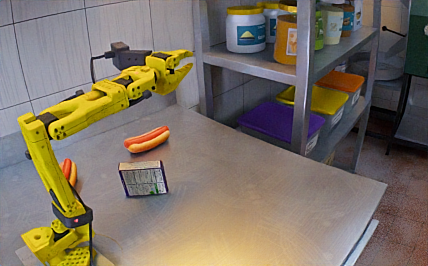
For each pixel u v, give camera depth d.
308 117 0.725
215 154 0.643
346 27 1.040
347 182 0.492
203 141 0.701
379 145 1.814
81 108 0.335
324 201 0.452
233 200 0.487
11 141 0.542
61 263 0.275
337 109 1.005
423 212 1.053
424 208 1.080
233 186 0.528
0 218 0.354
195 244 0.381
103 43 0.732
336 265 0.299
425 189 1.226
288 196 0.483
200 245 0.378
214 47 1.004
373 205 0.409
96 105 0.347
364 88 2.253
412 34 1.432
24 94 0.583
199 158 0.630
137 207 0.467
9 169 0.520
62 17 0.636
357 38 1.028
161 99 0.876
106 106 0.360
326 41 0.965
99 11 0.709
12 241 0.307
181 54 0.506
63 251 0.295
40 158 0.274
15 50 0.555
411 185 1.309
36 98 0.608
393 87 1.579
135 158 0.629
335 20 0.931
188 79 0.970
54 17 0.621
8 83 0.548
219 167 0.594
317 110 1.013
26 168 0.540
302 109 0.705
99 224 0.410
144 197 0.497
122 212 0.449
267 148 0.653
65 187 0.296
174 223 0.430
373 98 2.202
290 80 0.716
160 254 0.356
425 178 1.321
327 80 1.275
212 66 1.043
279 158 0.609
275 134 0.875
